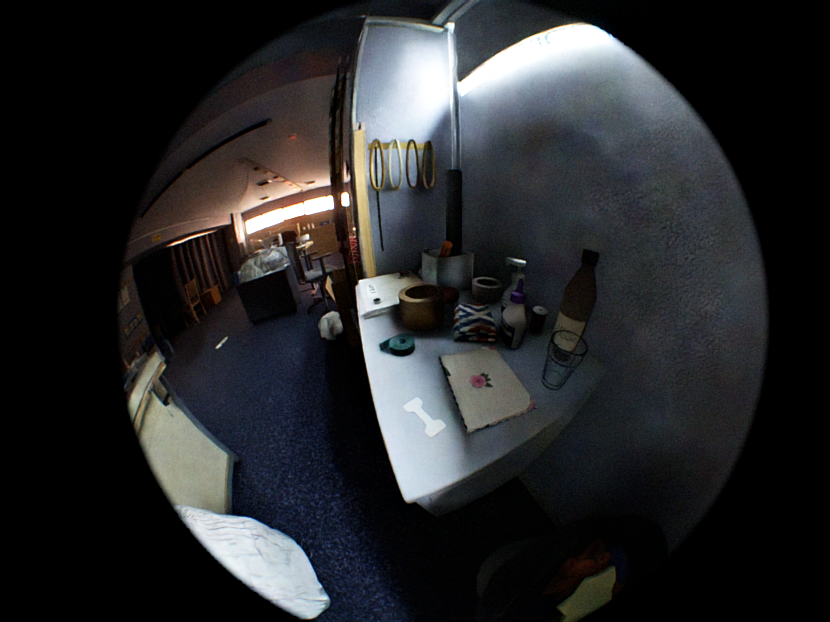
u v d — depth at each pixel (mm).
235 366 1196
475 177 545
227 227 3118
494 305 520
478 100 367
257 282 1666
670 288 166
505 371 307
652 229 170
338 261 4324
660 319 193
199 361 1116
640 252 205
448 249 491
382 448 843
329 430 893
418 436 222
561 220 340
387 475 721
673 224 129
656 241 170
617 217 225
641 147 114
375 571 297
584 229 298
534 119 269
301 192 4477
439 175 613
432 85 383
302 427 874
